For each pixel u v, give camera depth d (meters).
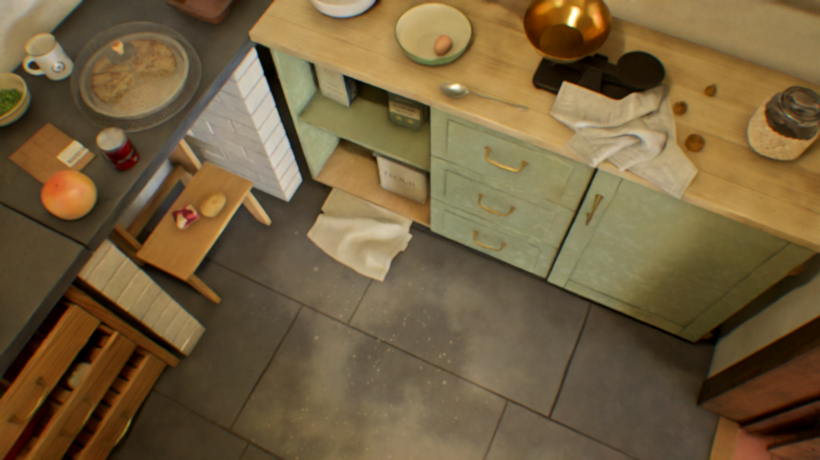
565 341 2.062
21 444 1.607
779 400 1.648
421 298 2.139
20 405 1.398
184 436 1.933
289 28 1.574
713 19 1.456
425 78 1.491
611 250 1.708
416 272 2.184
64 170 1.425
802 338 1.420
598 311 2.109
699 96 1.458
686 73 1.491
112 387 2.006
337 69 1.529
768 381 1.581
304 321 2.105
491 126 1.445
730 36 1.473
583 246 1.746
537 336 2.071
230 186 2.066
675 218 1.452
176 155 2.077
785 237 1.304
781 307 1.640
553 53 1.359
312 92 1.955
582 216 1.616
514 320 2.098
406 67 1.508
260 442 1.923
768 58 1.476
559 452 1.899
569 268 1.899
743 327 1.860
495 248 2.020
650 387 1.987
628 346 2.051
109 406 1.978
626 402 1.966
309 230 2.266
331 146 2.269
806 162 1.369
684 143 1.396
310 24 1.579
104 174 1.424
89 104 1.480
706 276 1.602
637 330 2.076
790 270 1.409
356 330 2.093
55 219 1.370
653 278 1.734
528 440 1.917
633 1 1.515
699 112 1.436
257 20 1.643
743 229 1.362
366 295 2.146
